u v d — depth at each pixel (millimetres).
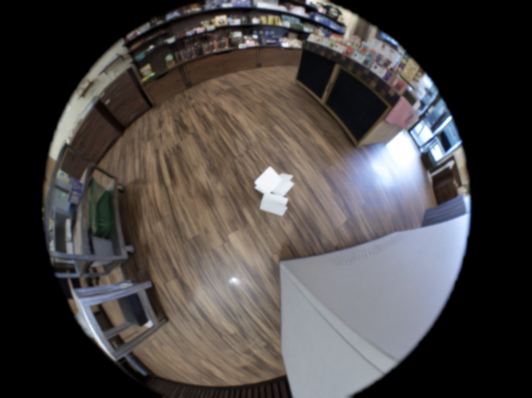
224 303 609
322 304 155
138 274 617
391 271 155
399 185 825
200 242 702
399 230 704
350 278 218
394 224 721
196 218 739
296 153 859
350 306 119
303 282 269
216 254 687
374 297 110
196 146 878
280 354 482
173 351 426
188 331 526
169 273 642
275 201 731
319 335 131
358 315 90
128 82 484
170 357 384
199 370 370
